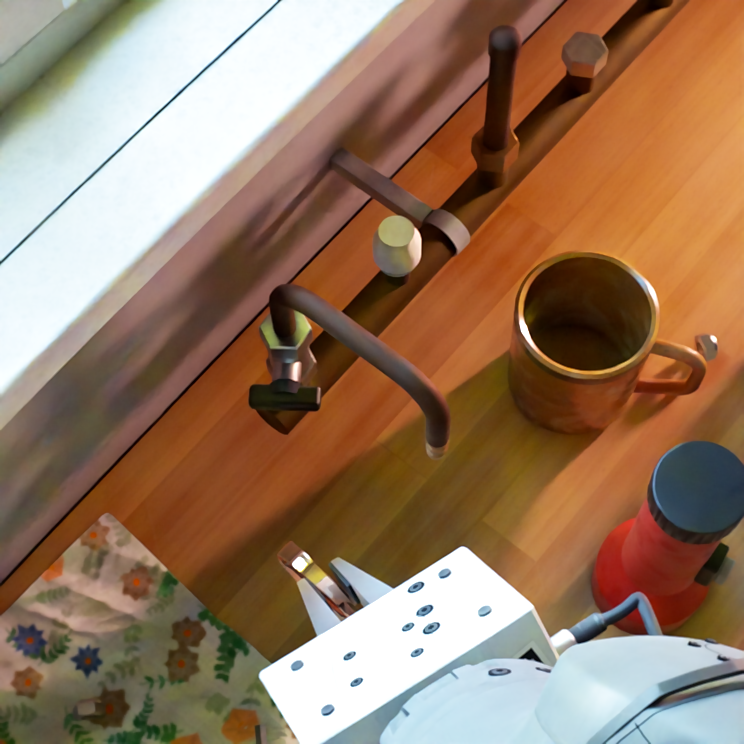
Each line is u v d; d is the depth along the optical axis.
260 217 0.852
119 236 0.653
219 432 0.907
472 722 0.473
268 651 0.849
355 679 0.567
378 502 0.886
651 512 0.711
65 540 0.879
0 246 0.652
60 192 0.663
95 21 0.699
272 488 0.891
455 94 0.985
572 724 0.399
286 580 0.867
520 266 0.952
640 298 0.847
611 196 0.973
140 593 0.864
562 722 0.403
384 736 0.509
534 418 0.895
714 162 0.983
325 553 0.873
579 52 0.862
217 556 0.873
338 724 0.545
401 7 0.707
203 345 0.902
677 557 0.734
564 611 0.856
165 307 0.823
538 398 0.864
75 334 0.642
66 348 0.643
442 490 0.889
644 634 0.843
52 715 0.833
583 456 0.896
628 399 0.886
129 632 0.854
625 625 0.837
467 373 0.921
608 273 0.856
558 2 1.037
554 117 0.884
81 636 0.853
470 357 0.925
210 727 0.830
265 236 0.876
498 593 0.577
